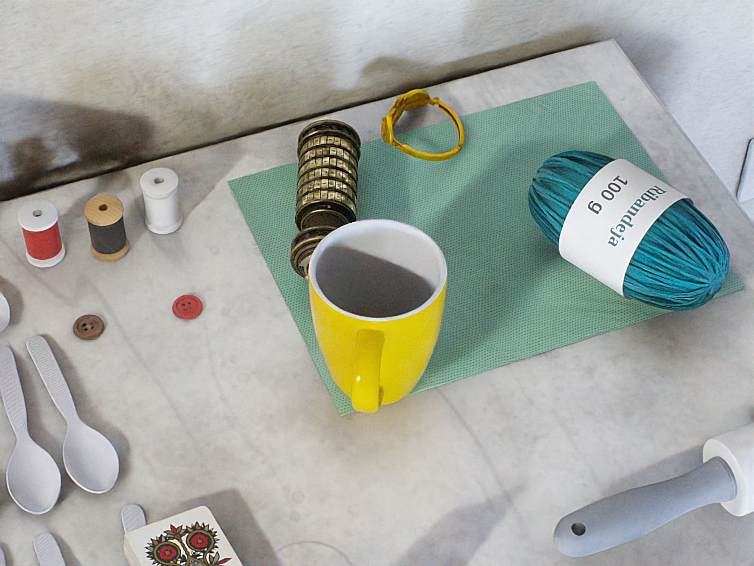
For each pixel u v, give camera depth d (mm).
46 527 1048
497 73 1337
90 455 1084
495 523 1053
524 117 1301
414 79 1348
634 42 1420
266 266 1197
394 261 1100
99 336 1152
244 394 1119
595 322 1162
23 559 1033
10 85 1193
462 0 1305
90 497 1064
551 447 1092
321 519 1054
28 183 1266
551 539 1045
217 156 1271
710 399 1120
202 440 1094
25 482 1069
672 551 1040
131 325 1159
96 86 1223
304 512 1057
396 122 1294
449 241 1212
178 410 1110
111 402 1114
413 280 1103
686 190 1251
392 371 1064
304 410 1111
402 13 1290
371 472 1078
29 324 1159
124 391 1120
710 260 1115
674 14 1414
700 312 1171
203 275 1190
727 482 1031
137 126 1267
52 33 1174
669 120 1302
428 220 1226
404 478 1075
